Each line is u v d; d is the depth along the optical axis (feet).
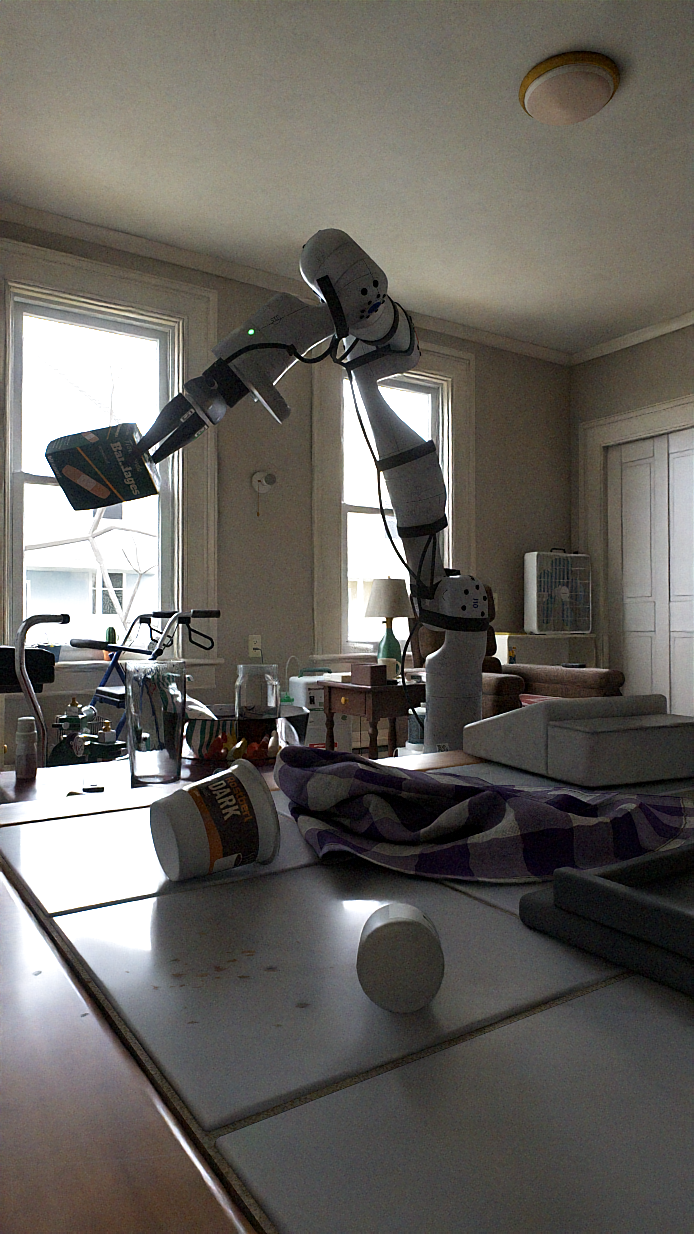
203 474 12.978
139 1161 0.551
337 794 1.402
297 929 0.970
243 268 13.325
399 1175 0.537
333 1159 0.554
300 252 12.834
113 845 1.336
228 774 1.194
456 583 4.101
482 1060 0.679
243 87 8.858
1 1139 0.574
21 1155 0.557
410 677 11.469
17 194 11.066
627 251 12.809
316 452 14.143
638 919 0.833
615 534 17.046
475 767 2.046
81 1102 0.619
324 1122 0.595
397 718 12.741
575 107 8.822
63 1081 0.647
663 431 15.914
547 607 16.645
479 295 14.539
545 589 16.433
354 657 14.402
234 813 1.141
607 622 17.198
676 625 15.805
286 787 1.482
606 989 0.809
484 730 2.113
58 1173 0.539
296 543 13.990
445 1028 0.733
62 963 0.877
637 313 15.394
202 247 12.655
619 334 16.523
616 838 1.252
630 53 8.330
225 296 13.294
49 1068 0.666
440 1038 0.718
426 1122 0.595
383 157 10.205
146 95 8.988
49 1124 0.591
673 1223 0.494
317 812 1.455
